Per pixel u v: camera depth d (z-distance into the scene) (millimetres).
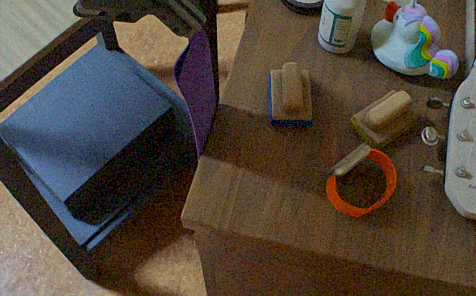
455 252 554
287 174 596
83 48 1641
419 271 546
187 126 1346
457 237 562
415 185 589
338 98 638
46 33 714
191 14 479
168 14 471
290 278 696
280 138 615
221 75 1593
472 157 554
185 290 1318
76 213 1227
